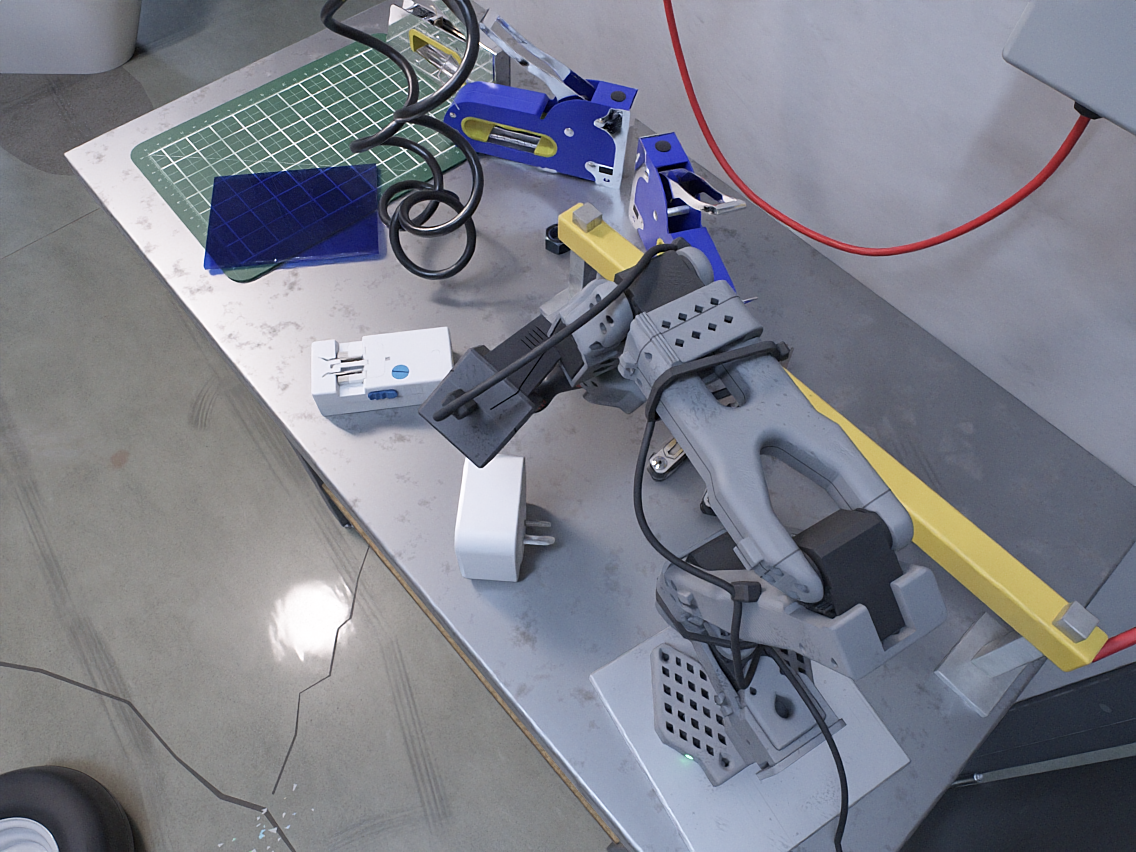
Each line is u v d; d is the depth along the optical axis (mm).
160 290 1785
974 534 452
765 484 297
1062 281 536
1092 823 696
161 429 1604
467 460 497
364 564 1470
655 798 469
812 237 609
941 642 520
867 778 468
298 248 676
